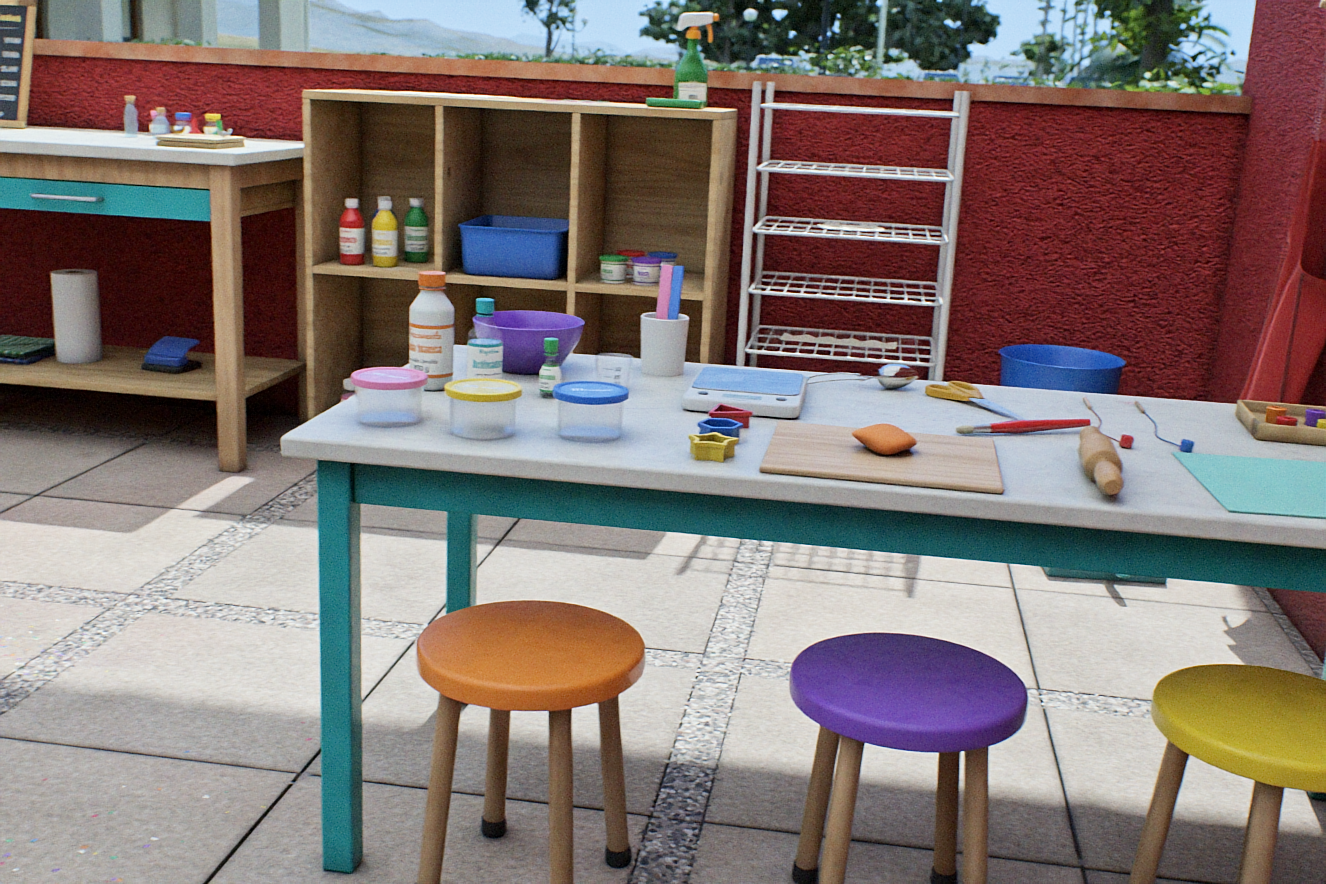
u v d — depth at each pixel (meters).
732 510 1.569
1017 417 1.826
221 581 2.694
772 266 3.658
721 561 2.939
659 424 1.721
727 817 1.921
